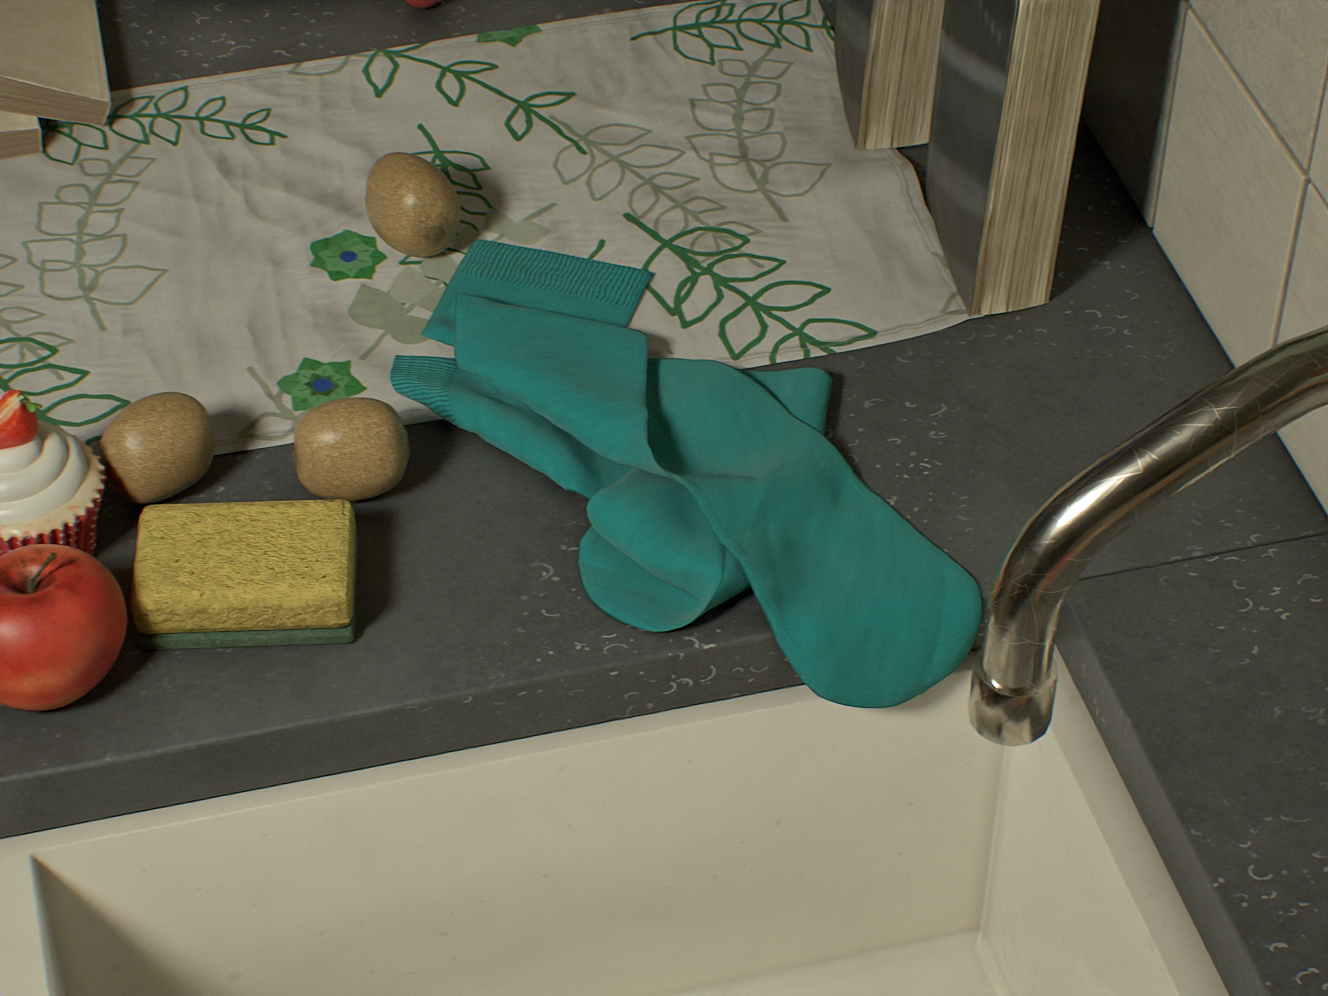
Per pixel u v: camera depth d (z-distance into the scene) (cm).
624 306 138.6
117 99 150.5
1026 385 135.2
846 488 129.6
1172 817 117.3
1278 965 111.4
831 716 126.9
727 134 148.7
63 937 123.7
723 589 123.3
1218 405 80.8
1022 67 128.9
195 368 135.5
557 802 126.1
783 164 147.0
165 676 121.7
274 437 132.2
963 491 130.1
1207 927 115.6
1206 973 115.6
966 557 127.1
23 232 142.6
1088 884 123.4
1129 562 127.0
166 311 138.4
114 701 120.7
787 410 132.2
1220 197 134.0
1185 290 140.2
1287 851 115.4
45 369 135.4
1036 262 137.3
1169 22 136.3
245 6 156.7
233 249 141.7
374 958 130.0
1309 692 121.6
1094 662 123.3
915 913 138.2
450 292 139.3
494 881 128.6
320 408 126.9
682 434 131.1
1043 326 138.2
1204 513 129.2
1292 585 126.0
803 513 127.5
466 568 126.4
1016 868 133.3
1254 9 126.9
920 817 133.4
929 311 138.8
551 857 128.5
